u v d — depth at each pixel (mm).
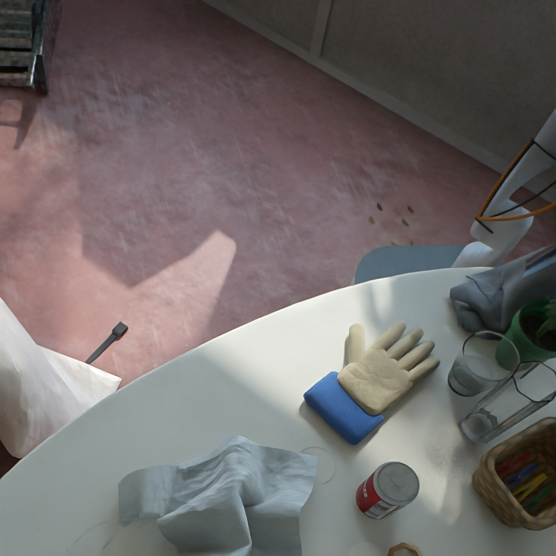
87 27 2106
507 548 770
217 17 2162
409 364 832
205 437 800
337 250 1823
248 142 1958
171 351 1668
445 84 1875
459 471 804
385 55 1926
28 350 1144
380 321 881
